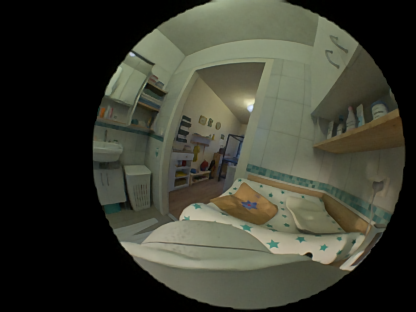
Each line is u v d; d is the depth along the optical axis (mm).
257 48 711
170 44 583
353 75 137
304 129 589
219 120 3154
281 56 649
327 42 166
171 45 615
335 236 135
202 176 2743
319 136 524
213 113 2739
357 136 193
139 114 780
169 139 919
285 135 617
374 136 129
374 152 186
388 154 102
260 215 305
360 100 210
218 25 485
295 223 264
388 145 94
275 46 667
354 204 236
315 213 321
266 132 645
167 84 1015
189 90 955
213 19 361
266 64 674
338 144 333
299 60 609
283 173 608
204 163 2675
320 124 524
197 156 2374
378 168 152
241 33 646
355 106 263
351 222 194
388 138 79
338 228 219
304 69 594
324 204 459
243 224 183
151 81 622
